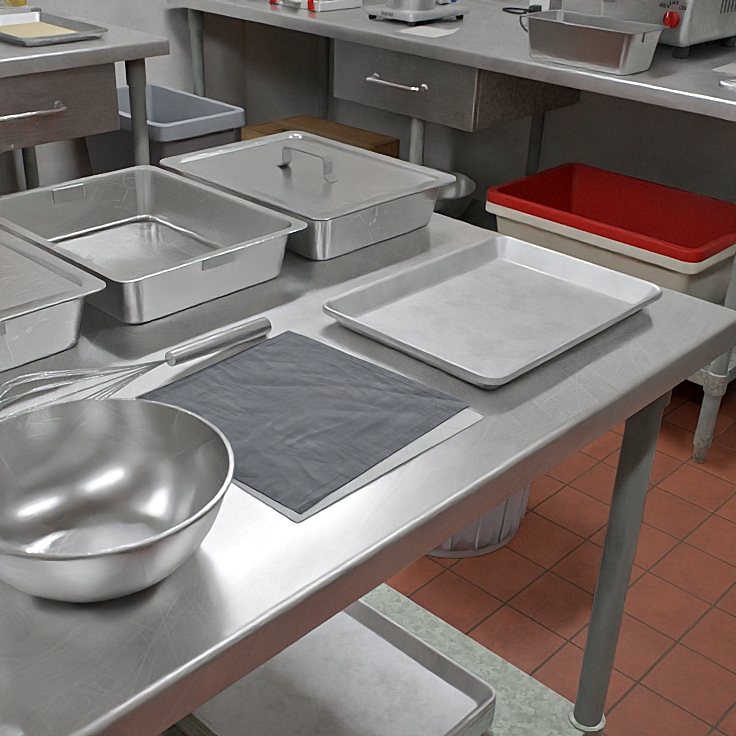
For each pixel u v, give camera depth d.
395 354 1.031
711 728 1.778
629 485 1.248
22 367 0.978
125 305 1.052
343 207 1.246
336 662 1.479
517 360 1.027
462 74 2.646
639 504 1.262
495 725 1.443
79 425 0.780
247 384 0.959
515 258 1.267
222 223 1.266
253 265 1.151
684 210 2.910
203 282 1.104
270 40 3.751
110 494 0.781
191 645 0.652
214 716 1.380
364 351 1.035
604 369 1.018
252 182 1.322
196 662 0.642
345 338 1.060
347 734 1.361
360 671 1.465
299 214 1.206
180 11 3.422
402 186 1.330
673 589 2.109
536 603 2.055
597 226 2.627
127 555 0.626
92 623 0.667
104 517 0.768
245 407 0.919
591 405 0.952
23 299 0.971
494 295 1.172
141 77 2.584
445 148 3.670
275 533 0.760
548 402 0.954
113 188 1.324
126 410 0.783
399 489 0.817
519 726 1.443
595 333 1.051
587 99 3.208
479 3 3.307
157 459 0.784
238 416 0.905
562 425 0.918
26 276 1.021
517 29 2.869
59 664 0.634
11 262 1.052
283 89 3.881
